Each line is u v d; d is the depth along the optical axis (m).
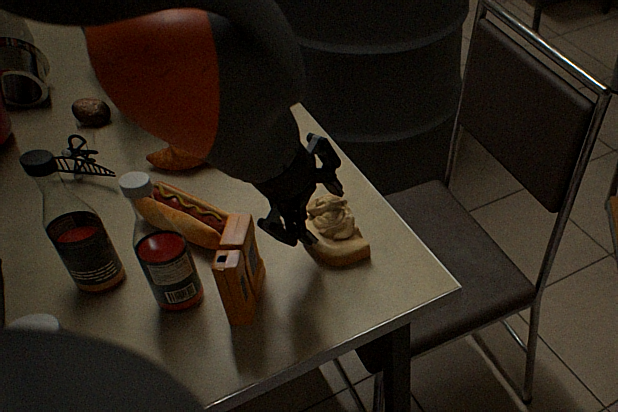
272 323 0.815
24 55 1.074
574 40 3.001
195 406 0.292
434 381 1.659
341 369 1.423
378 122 1.866
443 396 1.630
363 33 1.674
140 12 0.470
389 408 1.109
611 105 2.634
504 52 1.187
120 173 0.998
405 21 1.688
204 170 1.016
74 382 0.247
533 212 2.148
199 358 0.773
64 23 0.453
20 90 1.070
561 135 1.106
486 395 1.639
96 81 1.163
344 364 1.681
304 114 1.140
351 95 1.797
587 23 3.123
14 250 0.877
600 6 3.254
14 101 1.079
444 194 1.455
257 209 0.961
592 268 1.979
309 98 1.837
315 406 1.591
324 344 0.796
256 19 0.538
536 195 1.200
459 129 1.403
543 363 1.719
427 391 1.637
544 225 2.105
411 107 1.875
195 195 0.974
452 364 1.699
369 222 0.956
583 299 1.887
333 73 1.754
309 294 0.851
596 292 1.910
